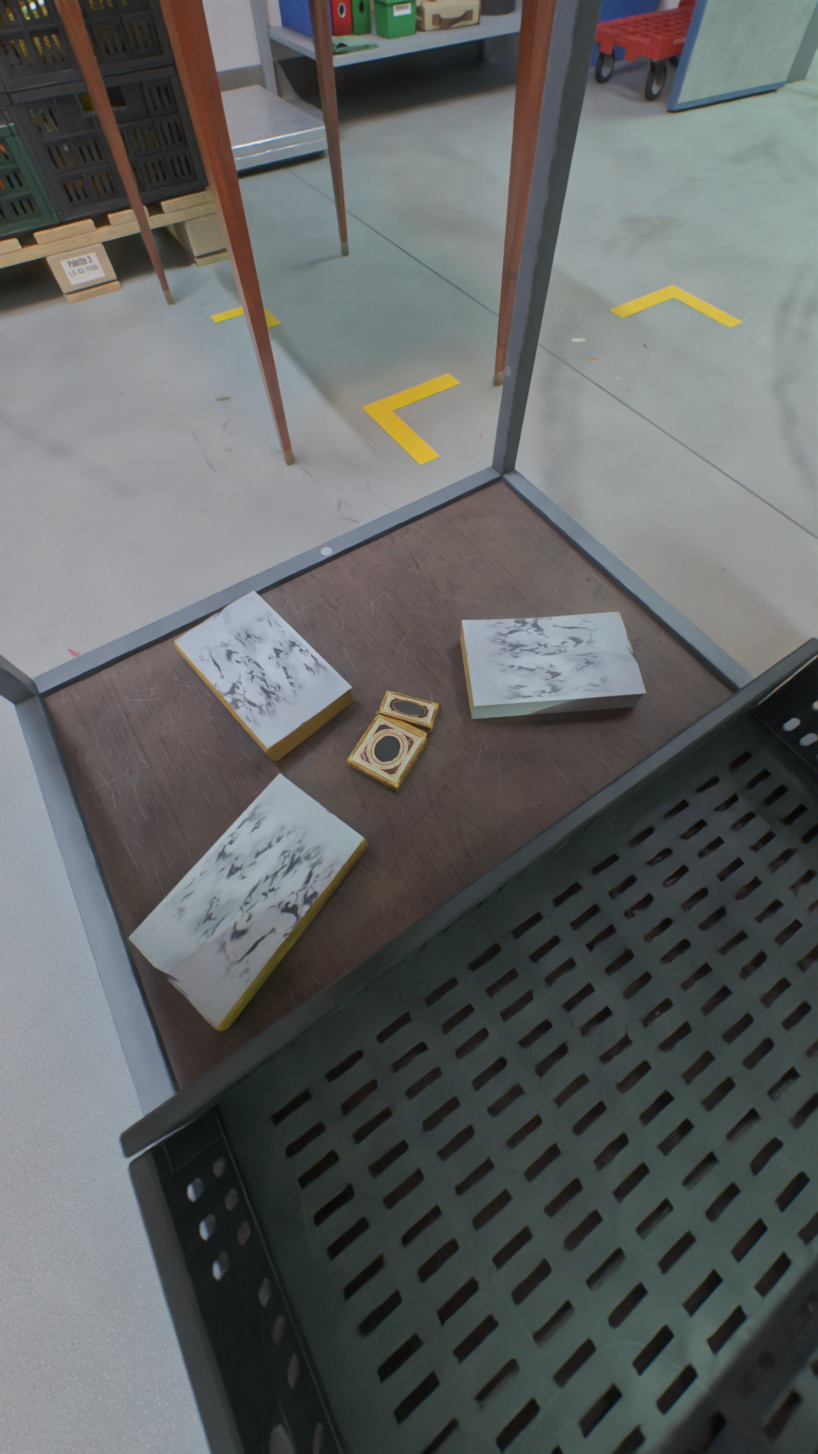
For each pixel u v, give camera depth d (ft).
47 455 3.470
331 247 4.929
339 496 3.251
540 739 1.672
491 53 8.011
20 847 2.209
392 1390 0.980
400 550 2.079
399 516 2.136
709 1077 1.208
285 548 3.039
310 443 3.507
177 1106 0.905
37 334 4.215
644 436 3.513
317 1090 1.203
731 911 1.381
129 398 3.776
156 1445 1.418
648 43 6.445
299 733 1.624
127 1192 1.671
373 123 6.618
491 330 4.185
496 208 5.327
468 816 1.552
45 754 1.633
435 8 6.226
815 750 1.506
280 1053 1.148
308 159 6.033
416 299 4.437
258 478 3.340
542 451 3.446
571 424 3.583
